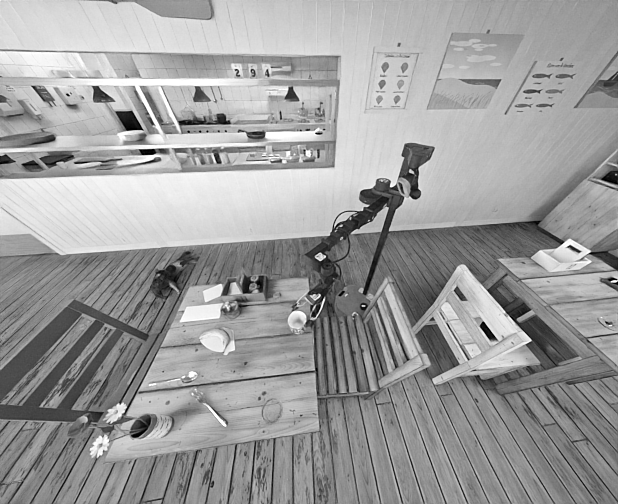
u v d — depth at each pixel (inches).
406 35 53.20
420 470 41.57
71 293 75.02
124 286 77.66
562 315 36.88
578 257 42.77
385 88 60.66
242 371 29.56
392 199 39.76
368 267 86.10
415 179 30.88
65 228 82.24
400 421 47.50
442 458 42.90
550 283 42.67
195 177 73.58
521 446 44.38
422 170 82.89
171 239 92.98
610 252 93.63
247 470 41.47
